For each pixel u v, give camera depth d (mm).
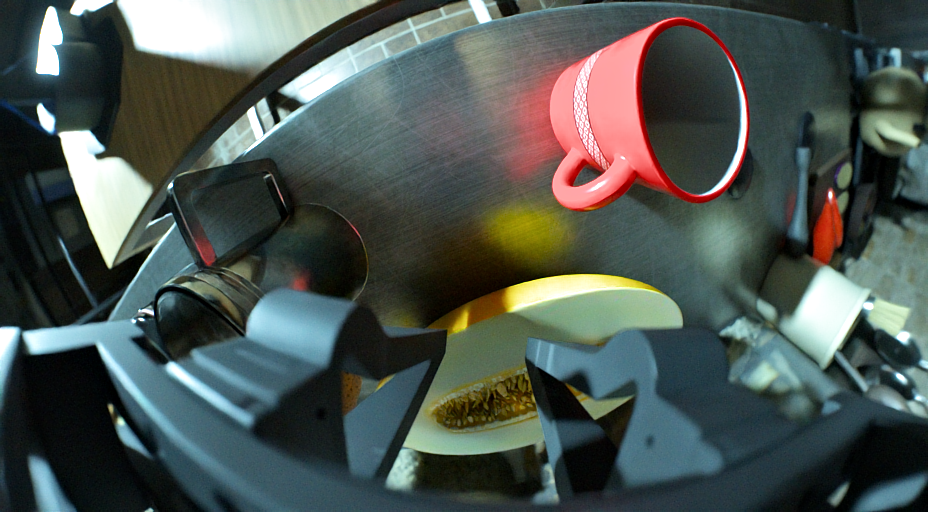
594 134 111
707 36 60
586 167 164
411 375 81
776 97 139
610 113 90
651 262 207
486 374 144
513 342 136
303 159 159
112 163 149
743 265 221
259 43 146
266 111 858
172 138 163
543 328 133
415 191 174
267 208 170
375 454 51
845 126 135
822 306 135
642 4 121
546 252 197
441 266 197
